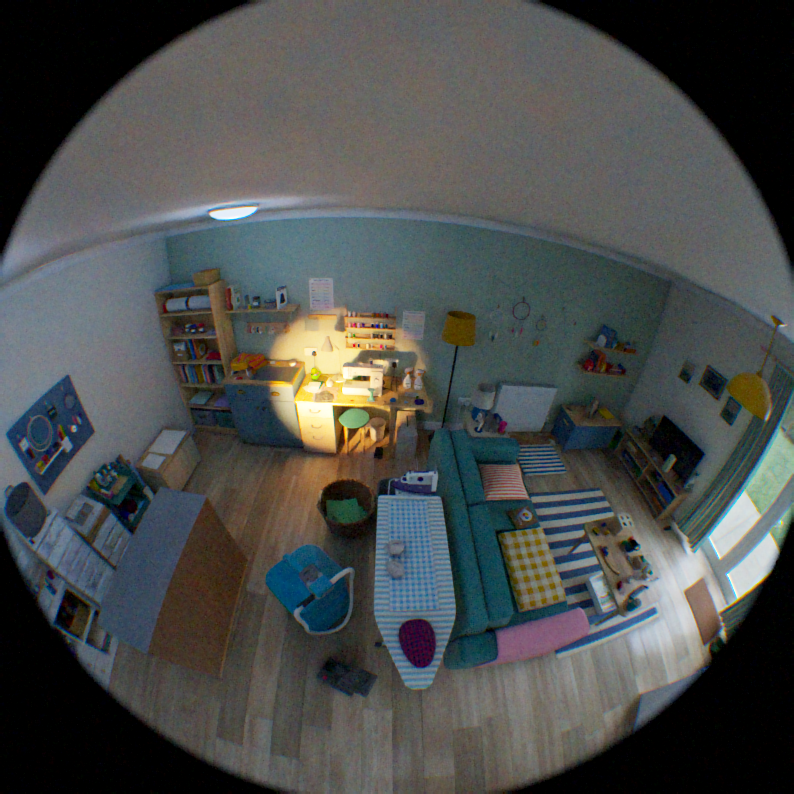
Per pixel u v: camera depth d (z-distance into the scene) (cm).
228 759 53.8
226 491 254.3
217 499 244.4
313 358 308.2
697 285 187.1
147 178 32.1
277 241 240.2
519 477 228.5
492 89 15.2
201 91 11.9
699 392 213.9
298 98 18.3
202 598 123.3
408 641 90.8
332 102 20.2
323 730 94.6
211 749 56.2
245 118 20.8
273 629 153.7
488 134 27.1
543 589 148.8
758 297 47.6
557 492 276.6
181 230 221.6
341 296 272.3
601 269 249.1
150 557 106.4
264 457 300.4
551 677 122.0
